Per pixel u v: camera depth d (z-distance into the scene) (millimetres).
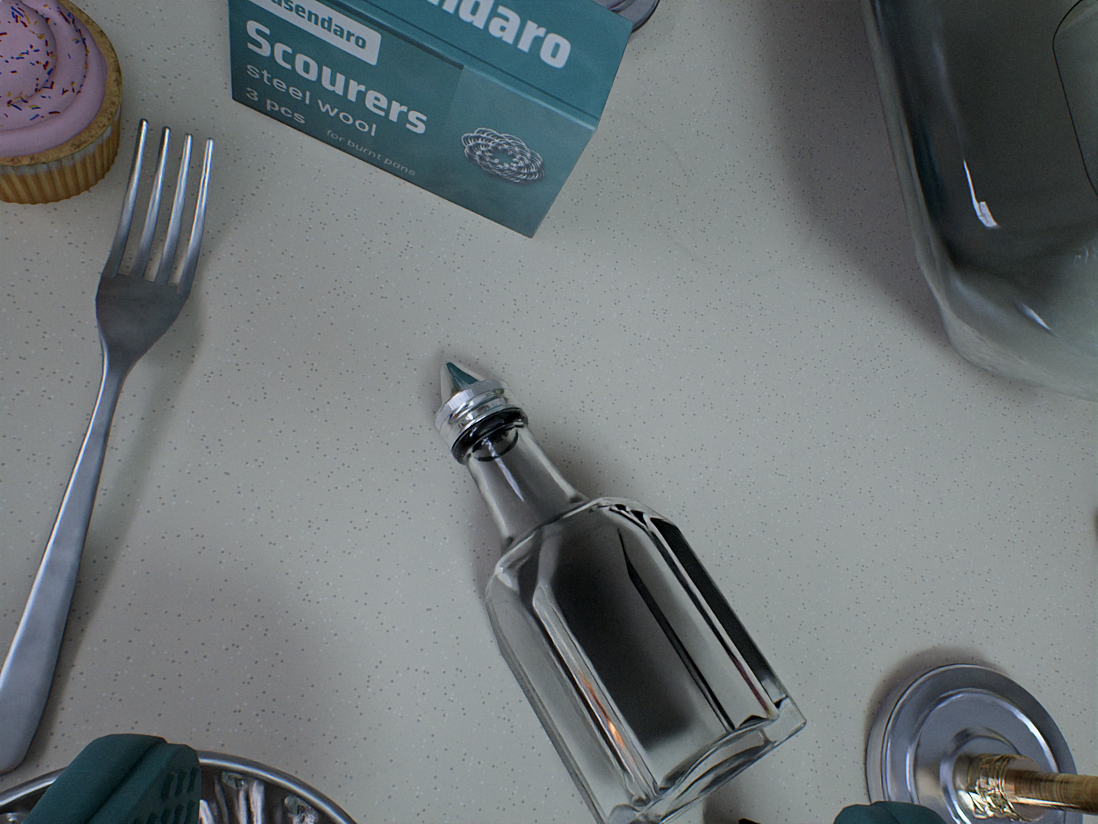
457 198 352
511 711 311
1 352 294
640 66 404
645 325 369
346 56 299
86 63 284
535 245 364
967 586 382
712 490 358
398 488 320
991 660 376
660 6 417
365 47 293
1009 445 410
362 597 307
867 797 343
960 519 391
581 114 295
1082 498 414
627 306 369
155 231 319
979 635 378
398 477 321
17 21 267
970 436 405
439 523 321
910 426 396
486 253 356
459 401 309
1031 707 361
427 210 353
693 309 379
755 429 372
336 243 338
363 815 289
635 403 358
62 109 278
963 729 349
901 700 346
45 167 287
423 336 339
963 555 386
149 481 296
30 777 267
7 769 262
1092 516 413
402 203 351
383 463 321
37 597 273
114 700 277
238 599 295
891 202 428
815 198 415
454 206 357
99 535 288
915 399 401
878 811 117
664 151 396
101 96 289
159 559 291
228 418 309
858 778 344
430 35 285
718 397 371
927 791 338
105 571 286
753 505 362
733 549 354
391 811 292
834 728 347
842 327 400
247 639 292
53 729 271
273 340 321
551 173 322
